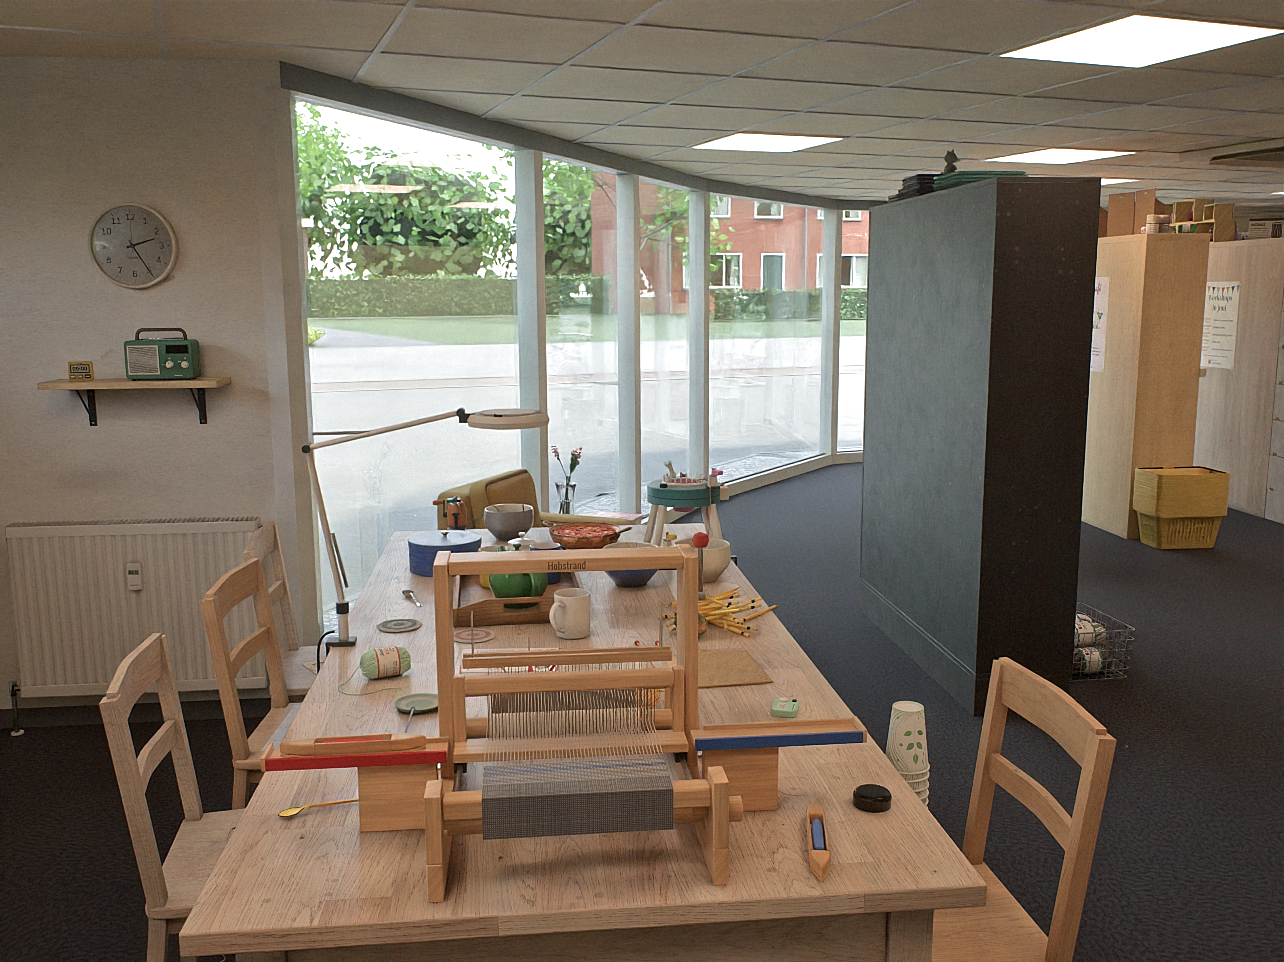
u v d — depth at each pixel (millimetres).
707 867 1489
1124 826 3192
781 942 1496
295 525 3924
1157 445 6766
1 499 3843
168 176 3734
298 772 1792
